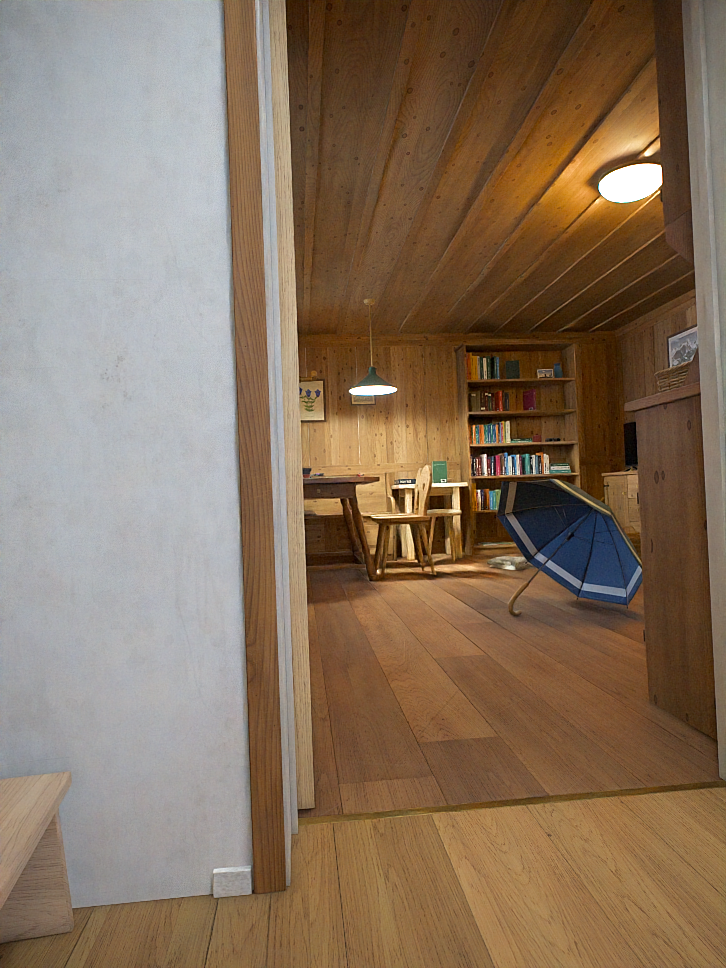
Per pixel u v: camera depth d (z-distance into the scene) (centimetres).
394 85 252.9
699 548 157.3
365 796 131.7
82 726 99.4
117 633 100.2
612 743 154.2
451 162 316.6
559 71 248.3
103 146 101.8
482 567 523.3
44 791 89.2
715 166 128.5
